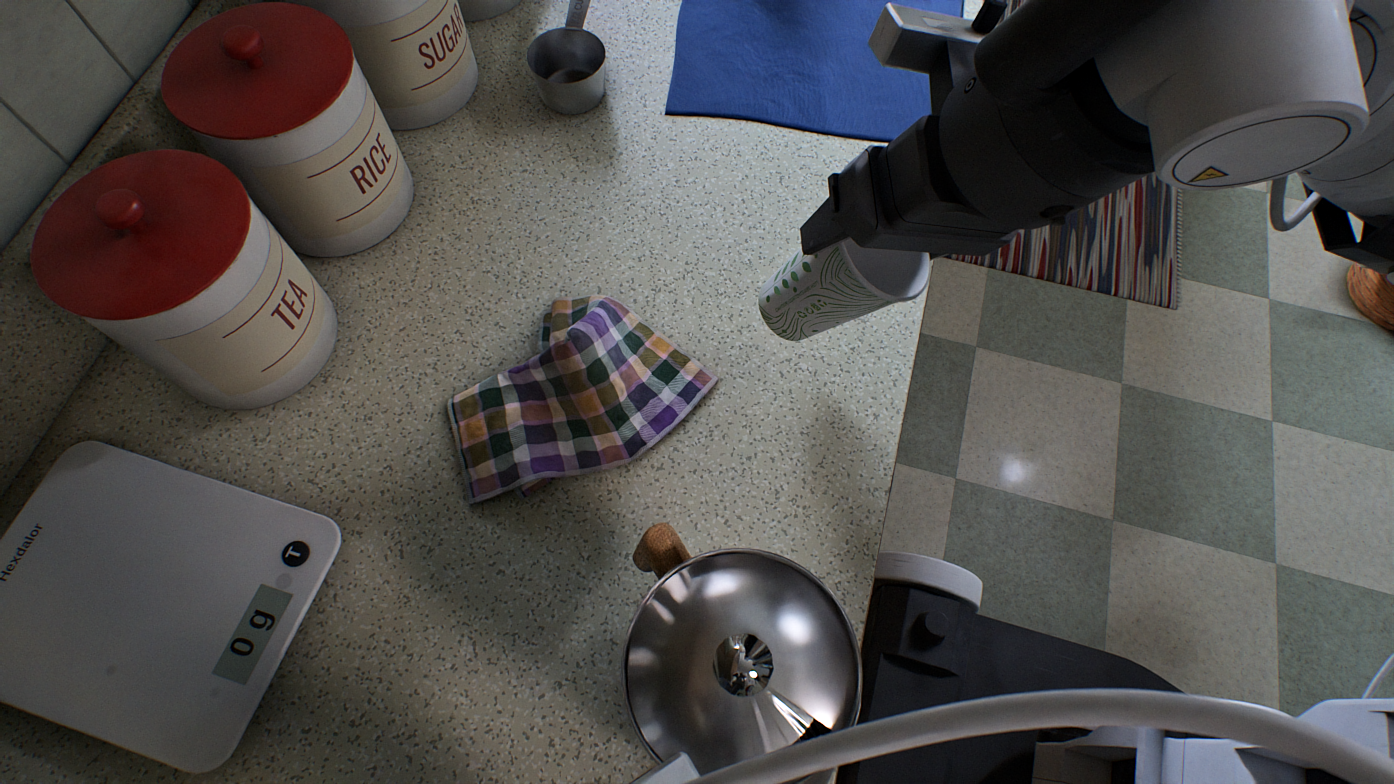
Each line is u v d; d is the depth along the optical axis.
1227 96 0.272
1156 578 1.487
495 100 0.741
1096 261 1.775
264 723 0.515
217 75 0.548
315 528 0.551
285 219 0.616
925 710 0.143
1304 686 1.414
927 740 0.141
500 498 0.582
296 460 0.590
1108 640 1.438
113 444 0.591
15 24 0.516
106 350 0.623
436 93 0.699
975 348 1.682
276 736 0.512
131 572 0.535
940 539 1.507
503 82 0.751
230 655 0.515
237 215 0.502
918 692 1.212
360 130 0.586
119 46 0.592
